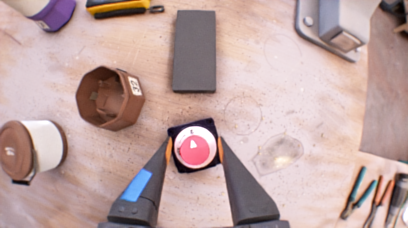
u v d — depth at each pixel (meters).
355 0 0.185
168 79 0.245
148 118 0.240
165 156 0.170
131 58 0.243
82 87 0.188
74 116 0.233
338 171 0.252
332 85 0.260
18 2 0.142
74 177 0.226
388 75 1.226
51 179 0.222
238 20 0.257
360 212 0.302
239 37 0.255
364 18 0.194
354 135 0.258
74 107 0.233
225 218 0.237
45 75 0.232
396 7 1.215
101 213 0.225
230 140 0.245
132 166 0.234
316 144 0.252
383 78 1.217
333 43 0.242
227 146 0.186
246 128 0.247
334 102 0.259
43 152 0.176
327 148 0.253
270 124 0.249
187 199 0.236
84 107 0.193
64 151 0.220
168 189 0.235
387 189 0.302
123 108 0.186
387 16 1.287
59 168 0.225
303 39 0.262
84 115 0.187
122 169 0.233
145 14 0.249
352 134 0.258
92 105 0.214
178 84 0.223
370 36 1.238
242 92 0.250
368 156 0.311
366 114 1.176
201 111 0.245
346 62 0.266
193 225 0.233
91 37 0.242
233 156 0.168
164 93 0.243
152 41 0.247
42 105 0.229
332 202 0.248
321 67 0.261
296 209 0.244
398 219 0.309
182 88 0.223
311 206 0.245
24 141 0.150
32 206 0.214
